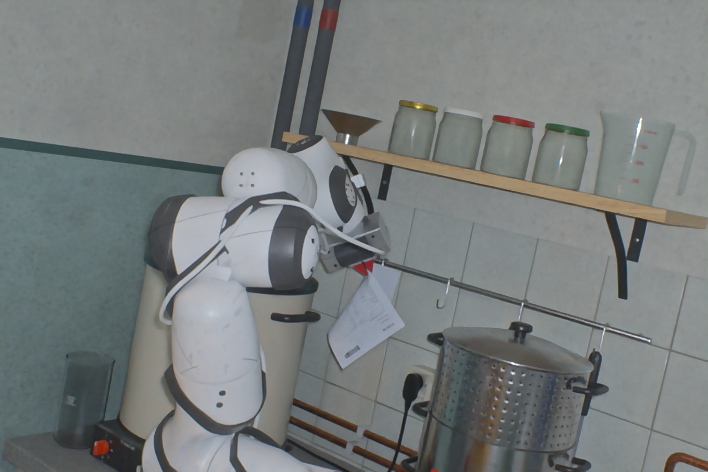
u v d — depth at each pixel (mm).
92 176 1876
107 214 1927
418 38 2019
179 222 1116
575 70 1794
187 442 1150
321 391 2133
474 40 1934
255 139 2235
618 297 1717
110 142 1894
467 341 1515
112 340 2011
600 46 1766
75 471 1738
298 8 2115
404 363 1998
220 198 1138
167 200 1144
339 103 2145
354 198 1537
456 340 1522
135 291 2034
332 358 2117
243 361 1095
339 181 1497
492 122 1900
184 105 2032
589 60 1778
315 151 1530
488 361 1463
